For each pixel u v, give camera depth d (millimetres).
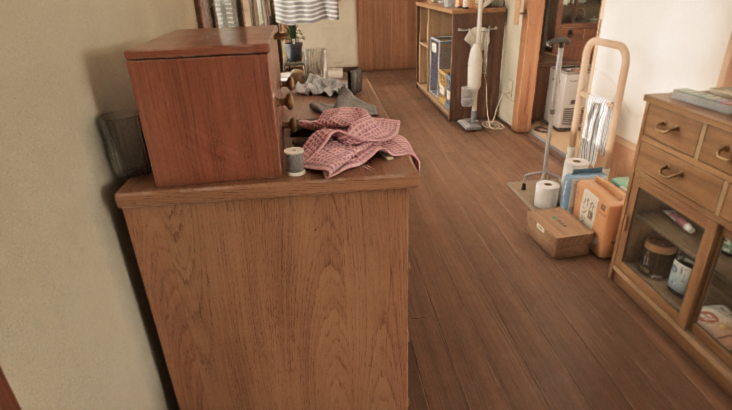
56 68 648
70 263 647
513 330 1700
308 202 773
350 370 937
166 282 809
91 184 719
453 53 3923
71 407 624
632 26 2341
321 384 945
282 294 844
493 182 2918
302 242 804
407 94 5200
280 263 817
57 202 627
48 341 585
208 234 779
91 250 705
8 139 539
